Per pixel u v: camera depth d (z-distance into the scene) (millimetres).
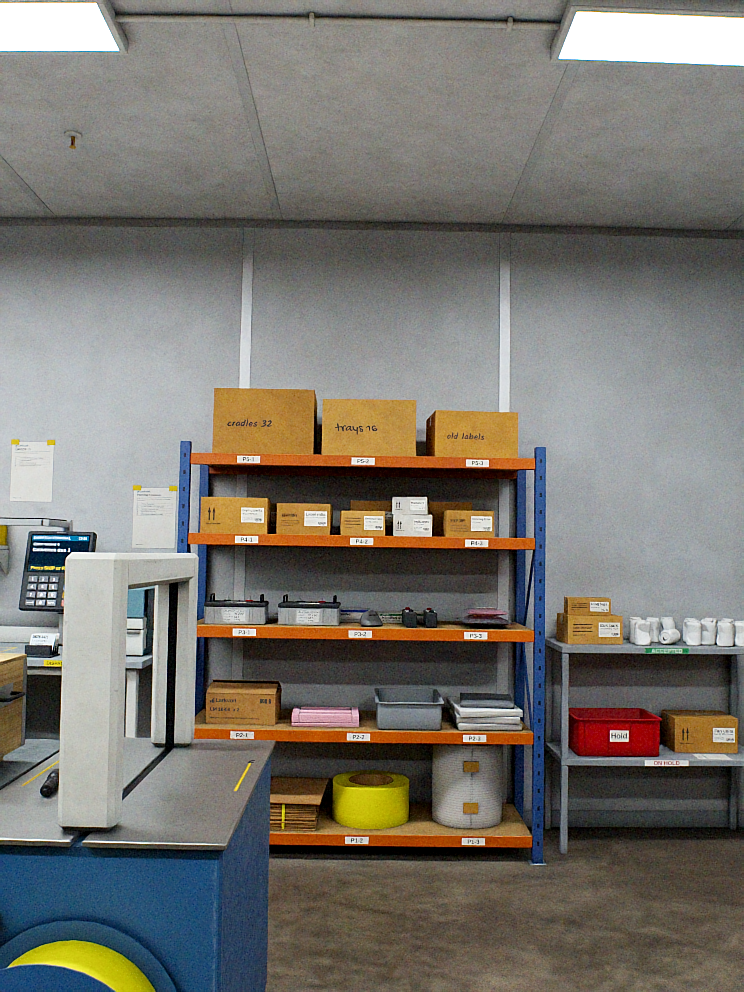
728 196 3960
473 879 3494
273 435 3850
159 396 4308
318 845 3879
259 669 4228
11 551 4253
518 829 3772
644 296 4361
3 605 4237
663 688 4240
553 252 4371
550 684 4195
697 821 4194
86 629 1655
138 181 3916
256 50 2865
